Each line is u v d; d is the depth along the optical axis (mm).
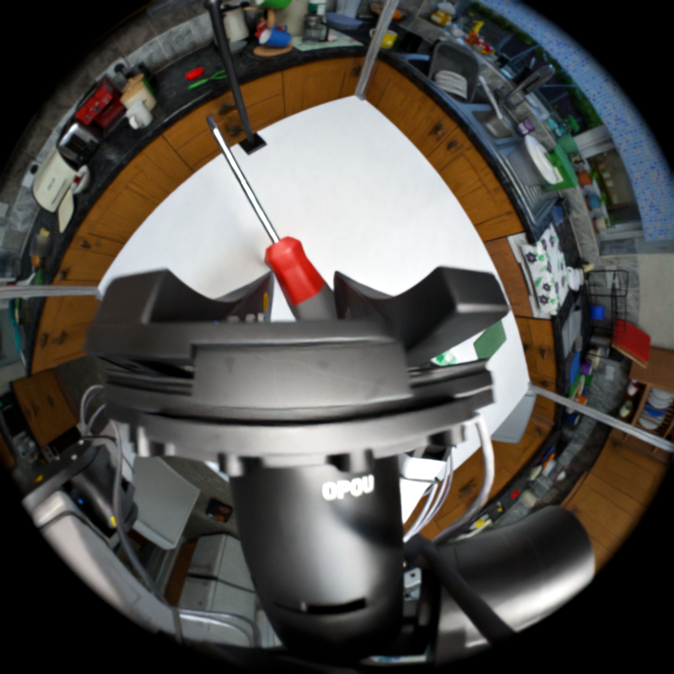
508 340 559
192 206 390
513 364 576
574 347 635
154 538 523
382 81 528
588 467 451
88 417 1027
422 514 174
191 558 909
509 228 624
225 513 1360
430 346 52
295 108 624
